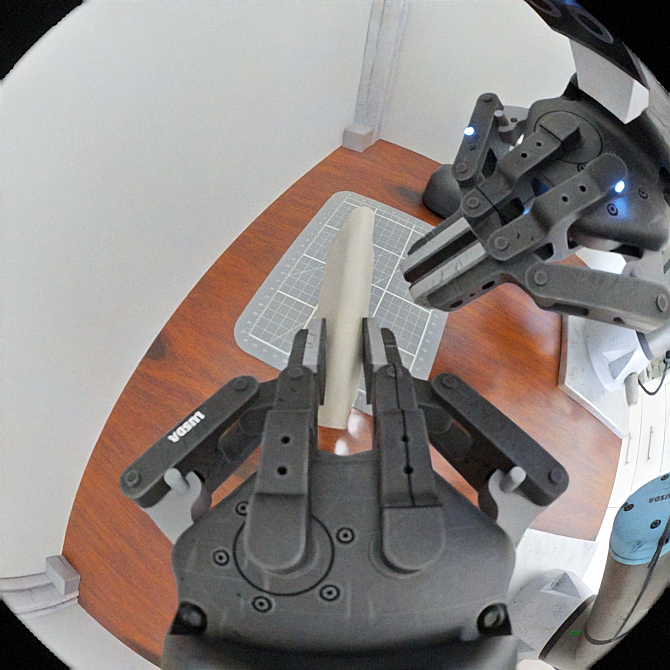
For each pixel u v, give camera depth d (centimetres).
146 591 13.0
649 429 52.2
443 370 23.8
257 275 26.0
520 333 26.2
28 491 8.8
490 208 8.1
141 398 20.6
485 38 13.4
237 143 18.8
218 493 18.5
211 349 22.9
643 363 16.7
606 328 21.7
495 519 5.2
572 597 7.7
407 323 25.0
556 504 18.8
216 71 11.1
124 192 12.1
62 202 8.0
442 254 10.2
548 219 6.1
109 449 18.3
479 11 9.0
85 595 9.6
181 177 16.0
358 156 35.7
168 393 21.1
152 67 6.9
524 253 7.4
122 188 11.8
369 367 9.9
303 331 12.5
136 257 16.2
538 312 27.6
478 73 19.8
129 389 20.7
